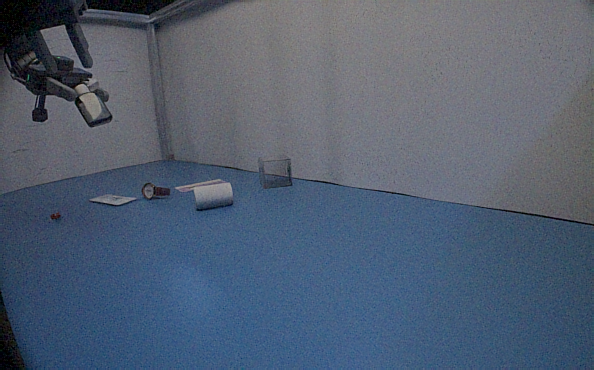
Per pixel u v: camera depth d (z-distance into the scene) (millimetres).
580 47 462
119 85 1127
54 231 550
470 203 645
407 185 725
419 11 605
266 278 392
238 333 296
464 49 576
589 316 286
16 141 875
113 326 300
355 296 351
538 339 266
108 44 1063
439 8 579
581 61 467
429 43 610
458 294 346
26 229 559
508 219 560
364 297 349
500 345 265
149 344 278
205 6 980
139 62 1178
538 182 564
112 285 375
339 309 329
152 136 1280
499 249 447
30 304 324
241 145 1040
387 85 694
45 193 835
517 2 501
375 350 271
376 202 680
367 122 744
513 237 484
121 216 630
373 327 300
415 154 691
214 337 290
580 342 254
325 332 296
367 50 698
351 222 569
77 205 712
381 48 679
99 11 980
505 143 579
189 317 319
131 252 467
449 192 665
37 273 396
